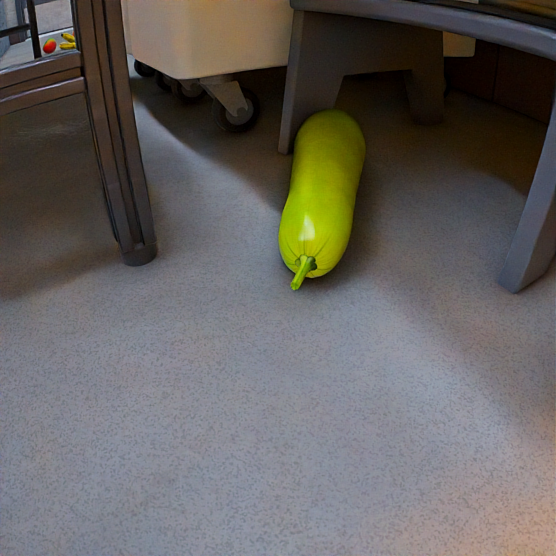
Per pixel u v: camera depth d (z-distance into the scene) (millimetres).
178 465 268
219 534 230
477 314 373
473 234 474
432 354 339
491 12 339
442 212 513
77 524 228
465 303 385
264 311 384
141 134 755
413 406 301
